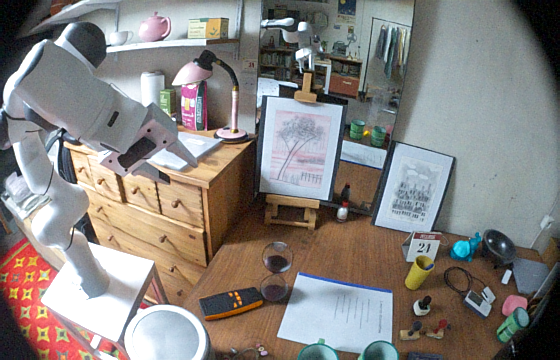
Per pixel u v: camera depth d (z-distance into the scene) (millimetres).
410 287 751
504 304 612
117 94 291
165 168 788
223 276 776
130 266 908
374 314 675
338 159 929
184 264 994
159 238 901
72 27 260
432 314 659
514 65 621
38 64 179
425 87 811
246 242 917
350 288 764
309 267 839
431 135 882
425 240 848
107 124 277
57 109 223
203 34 798
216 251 949
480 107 760
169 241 938
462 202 950
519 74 626
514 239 918
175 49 1018
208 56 850
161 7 934
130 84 1169
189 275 1023
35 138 518
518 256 848
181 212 858
